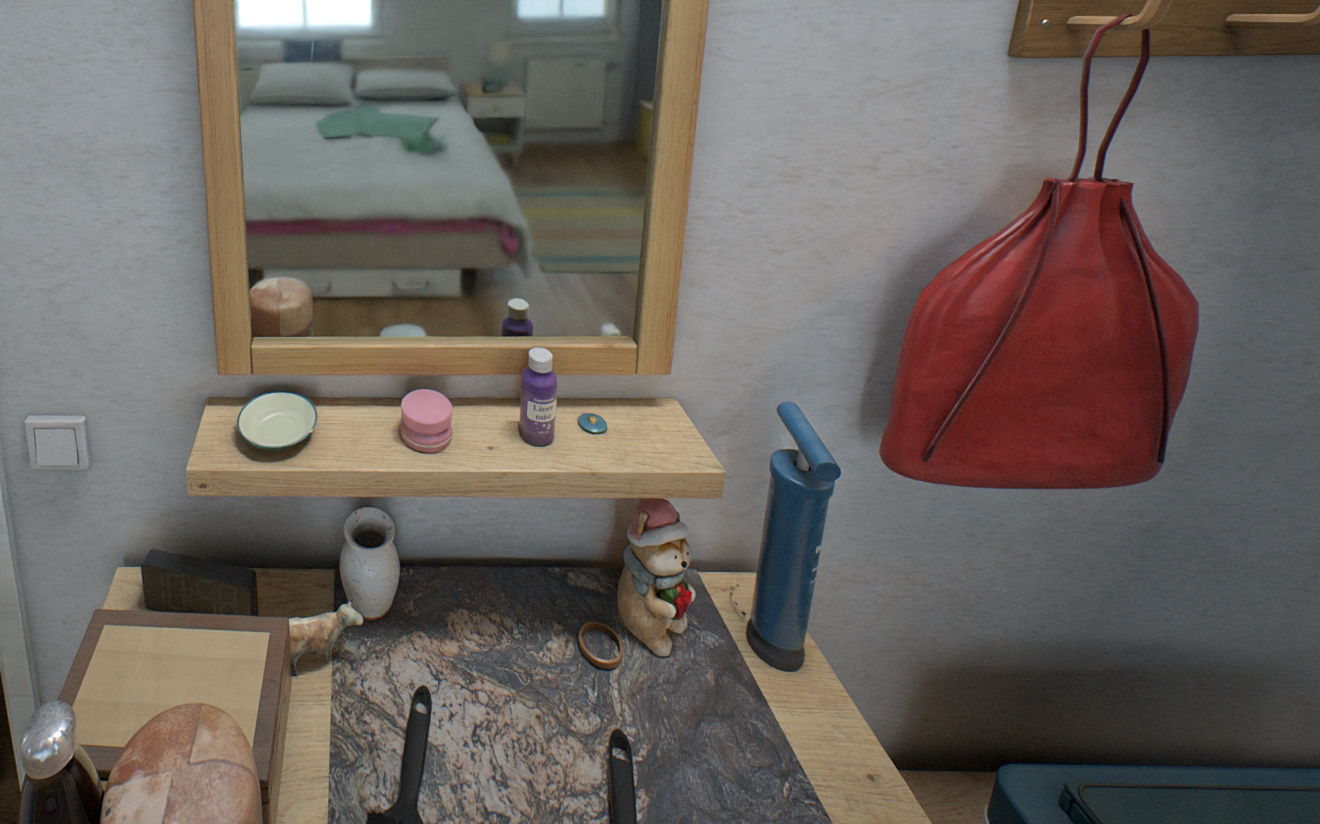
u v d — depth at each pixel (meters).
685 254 0.845
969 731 1.004
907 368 0.796
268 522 0.951
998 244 0.761
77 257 0.866
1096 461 0.788
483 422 0.852
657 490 0.777
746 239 0.838
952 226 0.828
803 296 0.854
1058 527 0.921
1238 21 0.738
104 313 0.884
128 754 0.556
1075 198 0.743
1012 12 0.769
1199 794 0.770
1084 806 0.762
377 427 0.847
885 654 0.976
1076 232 0.745
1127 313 0.757
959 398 0.781
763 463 0.910
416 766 0.696
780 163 0.815
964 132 0.801
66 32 0.801
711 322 0.865
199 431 0.846
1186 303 0.761
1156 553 0.926
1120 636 0.959
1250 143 0.796
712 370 0.880
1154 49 0.758
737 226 0.835
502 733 0.743
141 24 0.797
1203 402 0.873
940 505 0.918
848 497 0.918
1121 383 0.775
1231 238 0.822
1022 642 0.965
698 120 0.806
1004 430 0.786
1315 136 0.792
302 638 0.795
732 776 0.702
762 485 0.917
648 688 0.784
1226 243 0.824
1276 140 0.794
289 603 0.892
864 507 0.921
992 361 0.767
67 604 0.993
